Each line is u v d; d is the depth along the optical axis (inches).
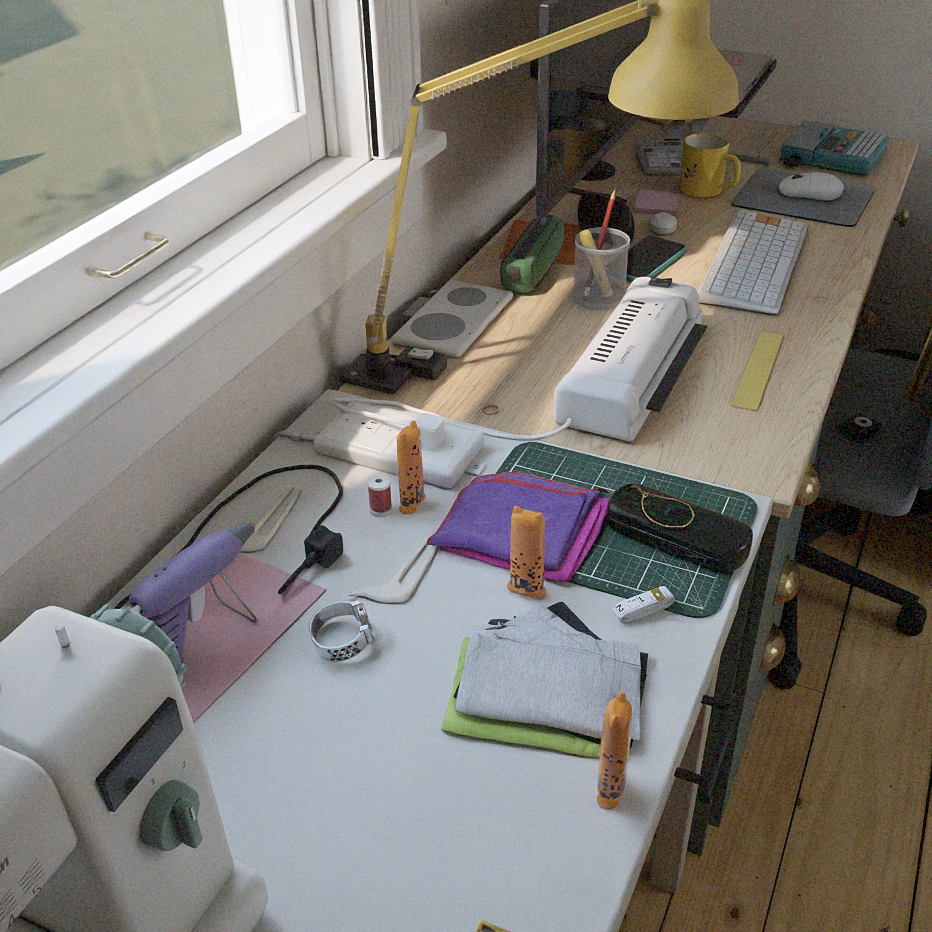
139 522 47.13
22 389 40.01
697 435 54.46
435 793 36.80
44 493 40.28
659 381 56.20
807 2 85.37
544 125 60.12
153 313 44.65
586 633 42.53
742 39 88.91
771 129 89.23
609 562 45.88
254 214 52.38
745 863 67.98
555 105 60.46
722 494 49.48
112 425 42.88
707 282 65.72
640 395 54.80
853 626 84.36
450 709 39.21
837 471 70.43
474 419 55.87
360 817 36.08
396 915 33.24
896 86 86.03
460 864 34.62
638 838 35.29
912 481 70.03
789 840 69.25
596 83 66.03
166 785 27.78
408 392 58.01
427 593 44.67
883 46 84.84
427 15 60.06
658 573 45.29
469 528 46.79
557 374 59.26
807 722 76.86
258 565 46.08
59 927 29.39
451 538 46.20
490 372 59.52
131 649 26.98
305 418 55.10
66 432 38.75
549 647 40.55
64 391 39.86
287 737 38.80
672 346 59.02
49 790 24.38
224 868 31.72
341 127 57.49
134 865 27.43
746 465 52.39
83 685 26.03
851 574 83.48
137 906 27.96
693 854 68.54
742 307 64.46
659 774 37.30
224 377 49.17
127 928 27.94
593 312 64.80
